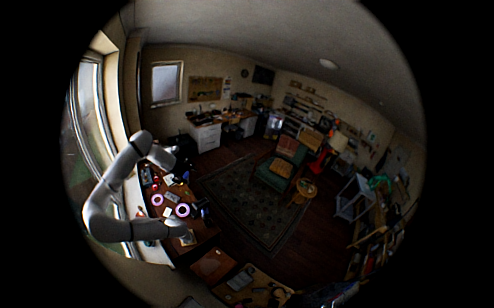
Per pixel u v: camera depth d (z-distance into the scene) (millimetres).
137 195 654
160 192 825
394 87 315
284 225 1554
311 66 1754
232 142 3334
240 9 470
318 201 2017
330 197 2119
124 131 770
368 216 1309
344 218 1481
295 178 1676
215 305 212
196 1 305
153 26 486
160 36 836
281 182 1791
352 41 336
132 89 825
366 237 703
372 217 1163
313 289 419
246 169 2536
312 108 3381
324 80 2532
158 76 1671
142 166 977
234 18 639
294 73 3431
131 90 820
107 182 139
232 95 2906
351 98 2360
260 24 711
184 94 2196
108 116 551
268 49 1585
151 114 1844
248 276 597
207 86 2474
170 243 506
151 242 398
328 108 3057
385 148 1742
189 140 2374
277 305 247
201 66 2088
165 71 1722
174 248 490
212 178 2154
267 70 3551
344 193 2237
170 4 243
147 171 905
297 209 1835
